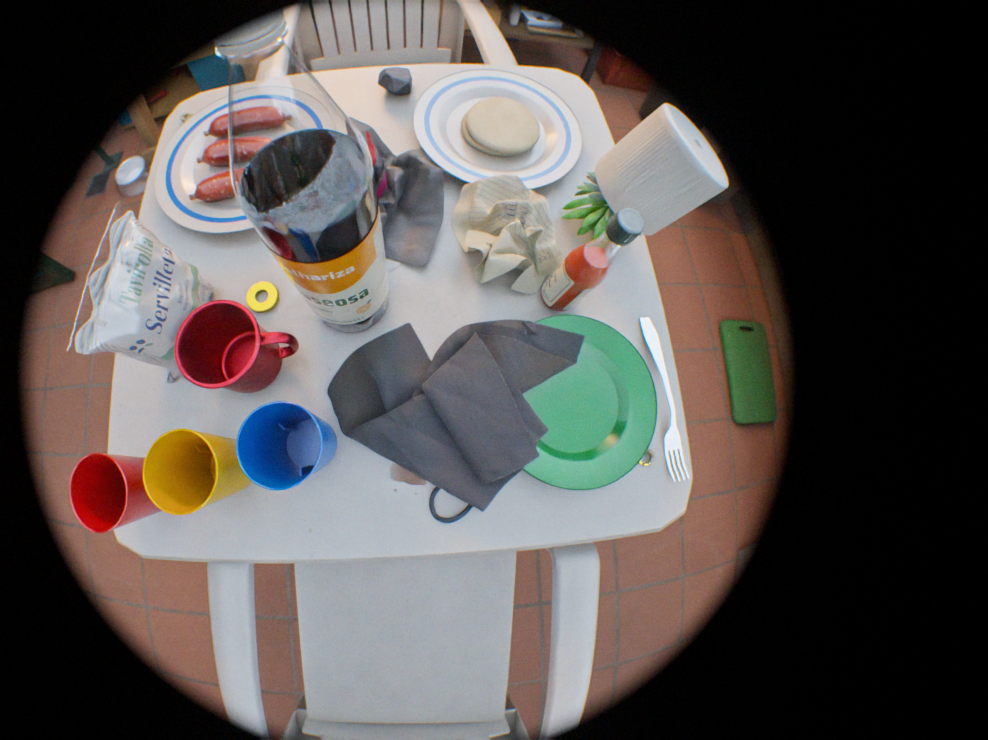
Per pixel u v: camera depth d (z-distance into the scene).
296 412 0.331
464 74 0.456
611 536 0.354
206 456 0.358
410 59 0.862
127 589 0.986
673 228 1.231
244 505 0.362
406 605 0.618
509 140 0.421
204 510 0.361
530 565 1.007
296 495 0.364
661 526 0.353
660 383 0.385
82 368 1.136
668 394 0.369
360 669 0.593
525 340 0.363
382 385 0.365
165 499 0.280
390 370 0.373
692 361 1.126
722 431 1.077
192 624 0.970
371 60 0.858
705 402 1.098
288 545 0.354
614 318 0.401
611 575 0.995
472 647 0.599
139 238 0.285
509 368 0.353
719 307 1.166
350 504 0.362
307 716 0.567
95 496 0.296
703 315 1.160
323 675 0.587
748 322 1.126
